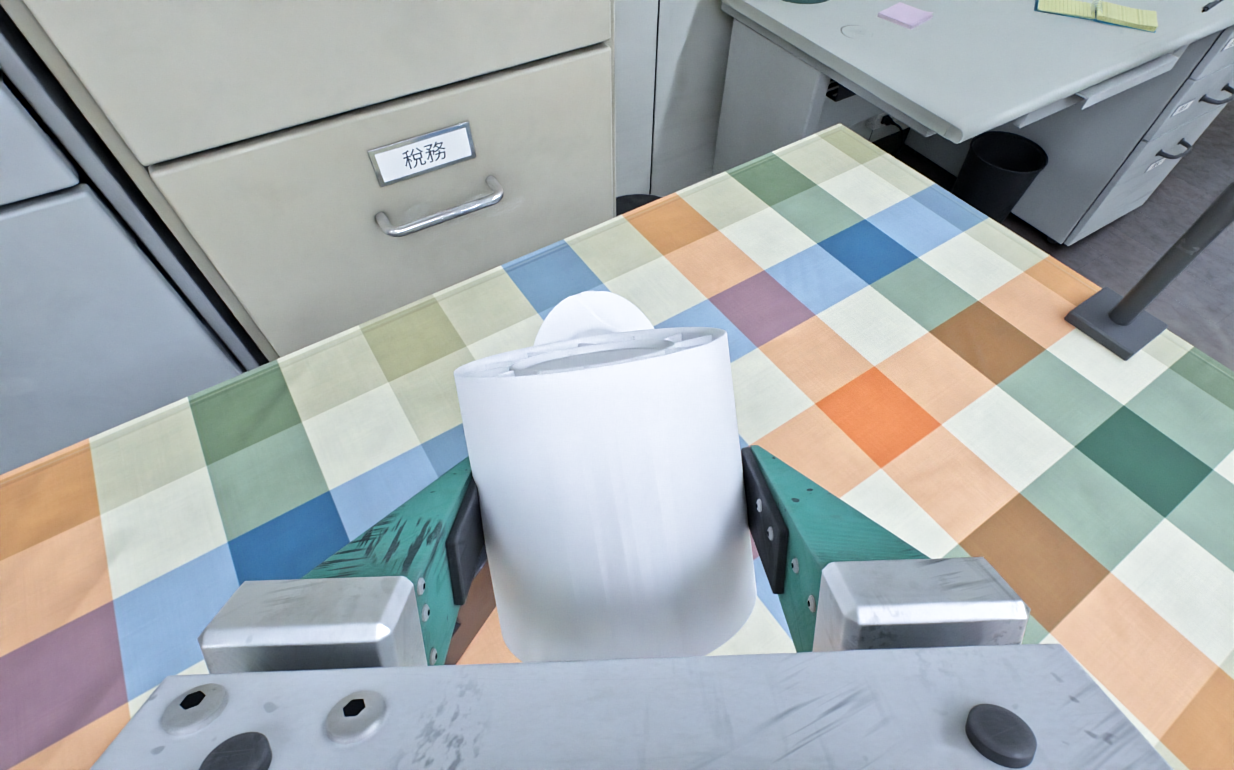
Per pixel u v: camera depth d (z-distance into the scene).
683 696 0.066
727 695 0.066
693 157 1.689
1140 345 0.525
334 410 0.490
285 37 0.464
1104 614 0.399
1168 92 1.490
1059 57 1.110
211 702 0.065
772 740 0.061
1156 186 1.912
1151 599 0.405
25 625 0.388
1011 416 0.493
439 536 0.104
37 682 0.369
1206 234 0.459
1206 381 0.517
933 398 0.504
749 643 0.386
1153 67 1.188
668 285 0.581
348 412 0.489
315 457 0.464
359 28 0.486
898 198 0.667
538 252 0.608
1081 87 1.066
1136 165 1.650
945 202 0.663
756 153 1.448
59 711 0.359
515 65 0.593
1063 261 1.860
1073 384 0.514
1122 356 0.528
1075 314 0.548
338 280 0.636
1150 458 0.471
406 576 0.092
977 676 0.068
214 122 0.478
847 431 0.483
